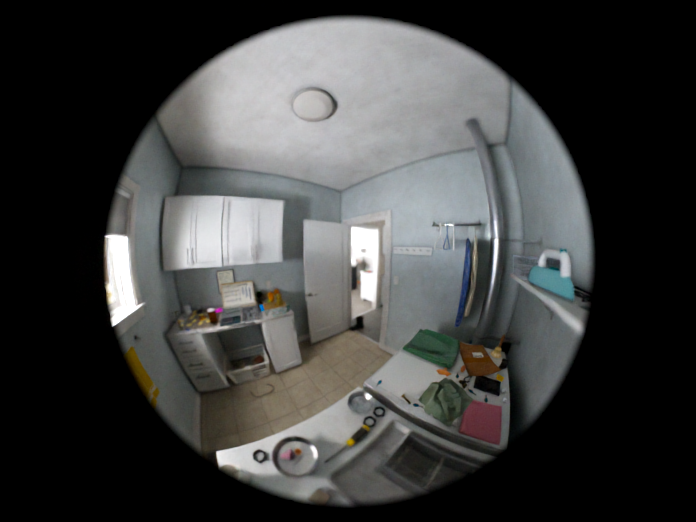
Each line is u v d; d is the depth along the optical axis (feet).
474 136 1.812
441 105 1.628
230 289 4.372
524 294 1.838
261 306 4.429
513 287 2.363
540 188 0.940
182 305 2.957
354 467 0.447
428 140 3.047
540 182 0.884
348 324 8.571
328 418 1.089
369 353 6.058
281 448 0.555
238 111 1.566
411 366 1.968
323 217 7.410
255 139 2.794
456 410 0.870
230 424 1.503
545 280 0.578
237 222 3.810
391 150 3.931
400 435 0.786
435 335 2.664
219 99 0.976
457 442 0.495
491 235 2.131
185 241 2.578
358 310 11.271
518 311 1.990
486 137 1.969
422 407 1.115
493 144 2.071
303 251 6.269
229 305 4.160
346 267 7.923
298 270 6.673
